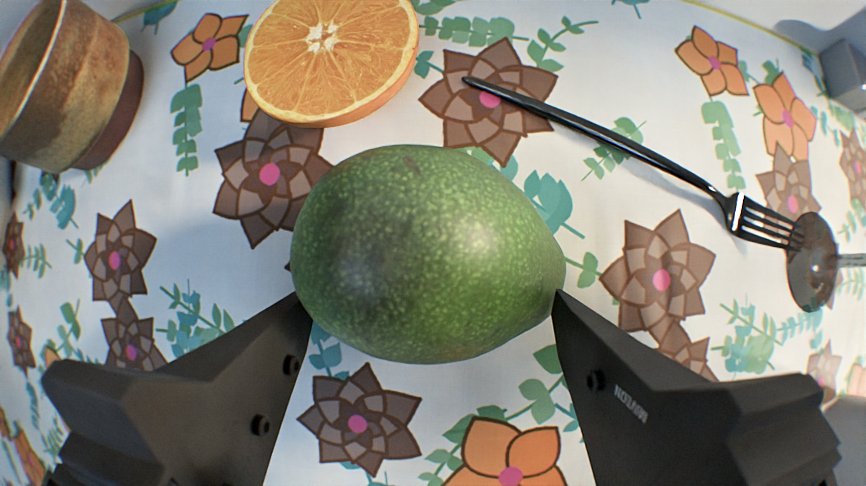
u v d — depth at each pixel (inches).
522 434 6.30
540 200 6.46
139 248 6.56
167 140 6.64
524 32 6.60
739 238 6.30
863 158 6.36
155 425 2.06
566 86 6.54
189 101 6.67
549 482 6.25
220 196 6.57
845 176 6.36
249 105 6.63
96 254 6.58
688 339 6.31
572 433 6.29
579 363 4.10
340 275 3.38
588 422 3.84
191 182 6.59
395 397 6.37
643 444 2.84
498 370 6.36
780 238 5.85
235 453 3.04
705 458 2.05
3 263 6.66
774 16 5.99
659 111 6.49
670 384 2.84
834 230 6.31
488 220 3.62
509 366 6.36
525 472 6.27
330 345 6.42
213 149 6.61
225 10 6.75
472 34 6.61
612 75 6.54
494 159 6.50
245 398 3.27
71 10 3.83
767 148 6.43
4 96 4.24
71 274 6.58
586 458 6.26
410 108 6.56
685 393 2.39
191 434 2.46
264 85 5.39
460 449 6.31
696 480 2.08
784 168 6.40
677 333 6.32
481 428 6.32
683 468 2.28
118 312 6.52
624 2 6.60
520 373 6.35
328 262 3.40
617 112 6.51
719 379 6.26
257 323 3.78
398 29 5.33
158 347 6.47
